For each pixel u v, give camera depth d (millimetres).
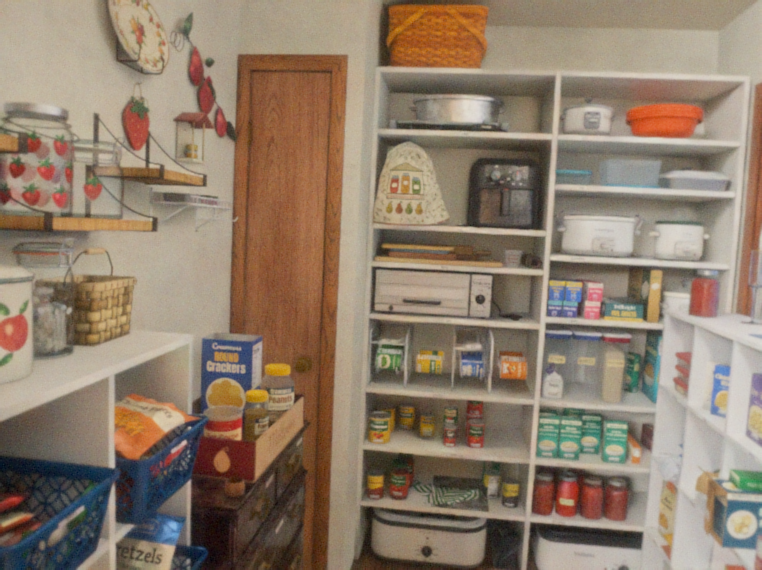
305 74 2228
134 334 1258
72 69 1292
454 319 2492
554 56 2731
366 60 2228
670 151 2540
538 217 2680
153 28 1584
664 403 2346
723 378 1910
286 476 1768
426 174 2442
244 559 1412
